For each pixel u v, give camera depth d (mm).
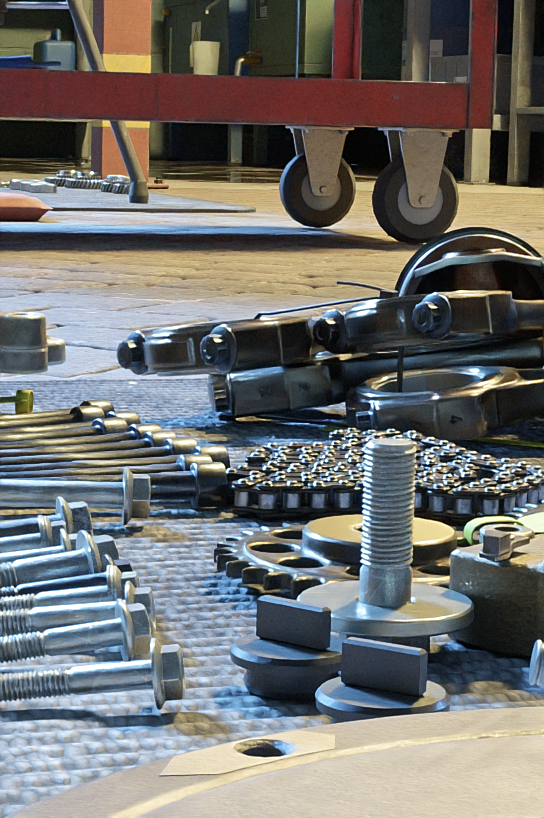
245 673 421
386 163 7493
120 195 3446
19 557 506
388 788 278
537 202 3817
